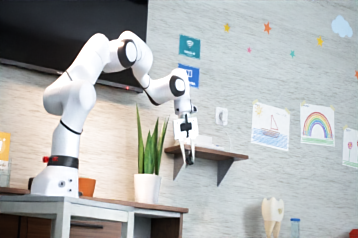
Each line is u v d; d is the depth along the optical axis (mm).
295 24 4064
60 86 2468
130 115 3397
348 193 4155
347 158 4179
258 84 3862
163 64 3533
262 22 3927
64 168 2393
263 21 3932
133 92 3420
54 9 3170
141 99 3441
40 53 3110
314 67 4111
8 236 2639
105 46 2619
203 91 3652
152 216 3203
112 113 3344
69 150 2419
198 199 3563
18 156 3067
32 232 2692
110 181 3300
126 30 3366
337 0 4279
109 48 2647
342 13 4291
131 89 3347
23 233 2672
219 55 3735
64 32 3185
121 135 3358
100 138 3295
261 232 3763
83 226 2777
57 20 3173
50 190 2329
